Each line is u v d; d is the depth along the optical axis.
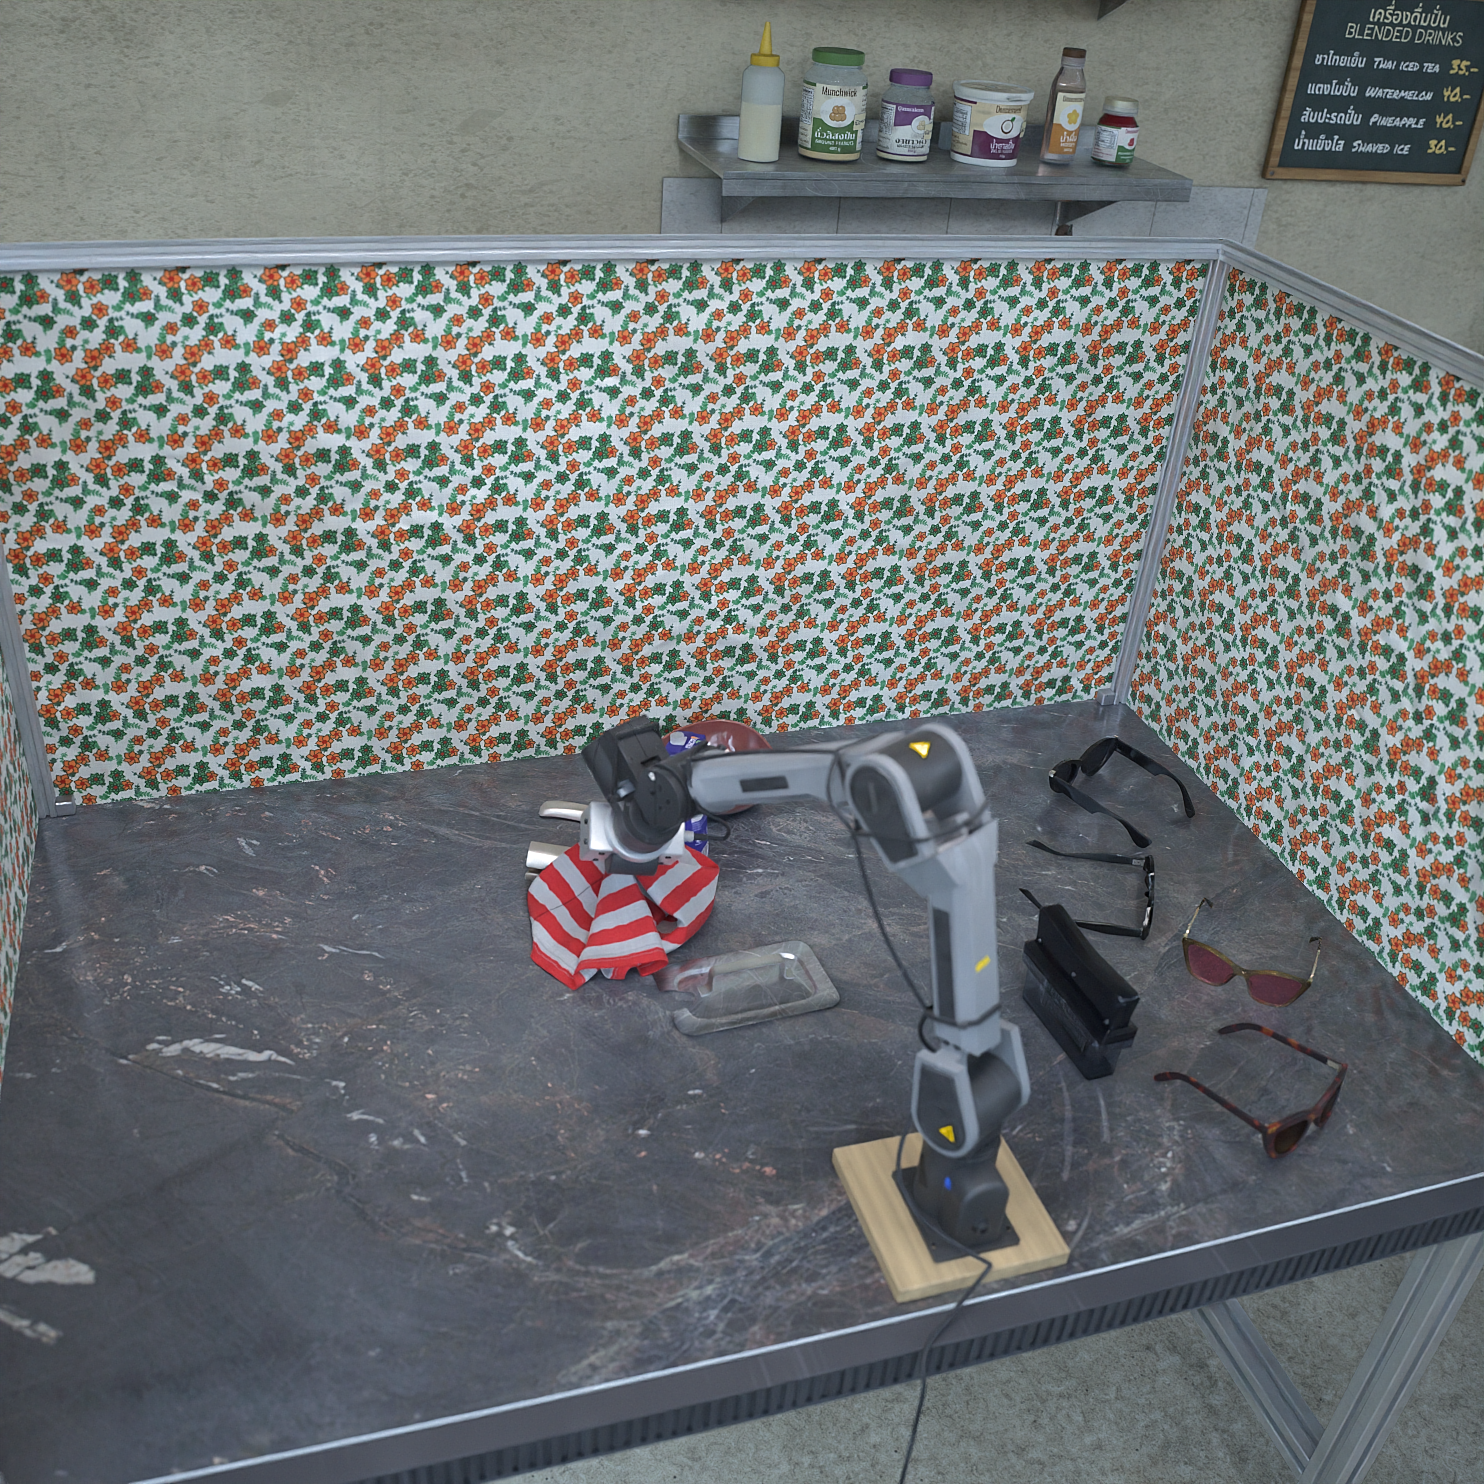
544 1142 1.318
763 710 1.914
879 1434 1.971
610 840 1.430
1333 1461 1.705
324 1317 1.146
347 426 1.550
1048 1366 2.080
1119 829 1.807
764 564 1.797
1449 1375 2.104
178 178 2.057
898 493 1.800
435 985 1.481
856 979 1.537
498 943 1.543
